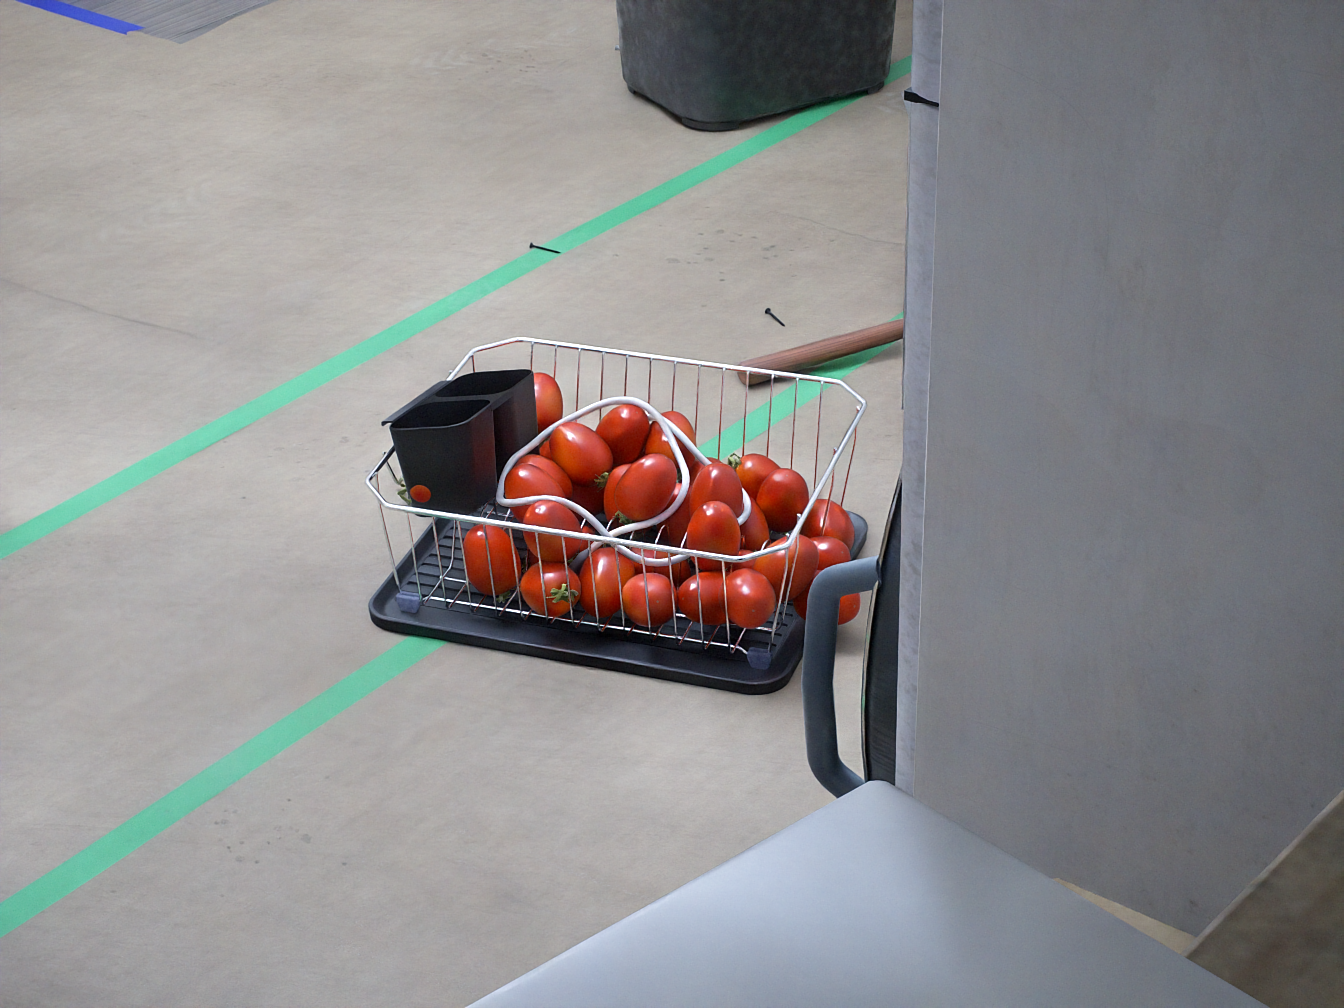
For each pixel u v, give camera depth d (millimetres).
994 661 1508
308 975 2398
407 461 2832
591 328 3401
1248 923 355
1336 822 372
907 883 190
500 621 2853
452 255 3573
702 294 3474
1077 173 1355
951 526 1490
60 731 2705
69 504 3063
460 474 2819
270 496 3074
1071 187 1361
